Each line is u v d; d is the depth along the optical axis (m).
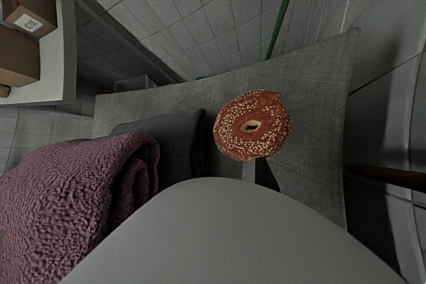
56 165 0.104
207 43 0.850
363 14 0.231
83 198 0.087
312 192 0.119
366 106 0.182
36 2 0.647
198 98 0.195
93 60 1.266
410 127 0.137
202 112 0.168
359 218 0.185
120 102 0.304
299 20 0.711
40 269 0.084
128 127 0.210
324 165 0.117
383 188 0.154
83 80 1.608
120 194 0.099
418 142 0.129
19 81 0.799
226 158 0.162
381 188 0.156
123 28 0.864
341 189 0.113
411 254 0.137
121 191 0.099
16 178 0.115
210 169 0.173
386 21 0.184
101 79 1.626
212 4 0.657
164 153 0.139
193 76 1.223
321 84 0.124
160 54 1.008
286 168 0.129
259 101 0.116
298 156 0.125
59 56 0.671
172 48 0.931
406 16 0.162
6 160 1.342
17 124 1.366
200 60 1.001
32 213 0.085
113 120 0.311
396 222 0.145
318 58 0.128
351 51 0.119
